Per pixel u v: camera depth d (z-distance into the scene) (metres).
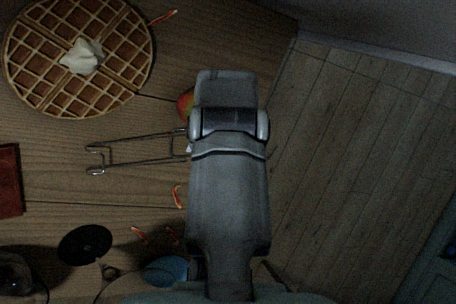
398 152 2.551
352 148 2.306
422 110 2.507
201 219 0.089
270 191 2.112
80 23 0.557
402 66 2.248
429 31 0.570
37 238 0.664
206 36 0.673
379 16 0.580
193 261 0.143
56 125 0.609
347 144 2.270
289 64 1.850
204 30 0.667
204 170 0.099
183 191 0.775
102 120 0.642
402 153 2.578
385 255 2.994
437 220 3.202
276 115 1.930
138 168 0.708
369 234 2.761
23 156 0.602
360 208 2.582
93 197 0.686
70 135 0.625
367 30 0.729
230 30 0.690
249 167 0.100
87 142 0.644
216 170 0.098
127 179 0.705
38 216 0.650
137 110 0.664
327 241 2.544
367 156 2.405
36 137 0.601
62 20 0.538
